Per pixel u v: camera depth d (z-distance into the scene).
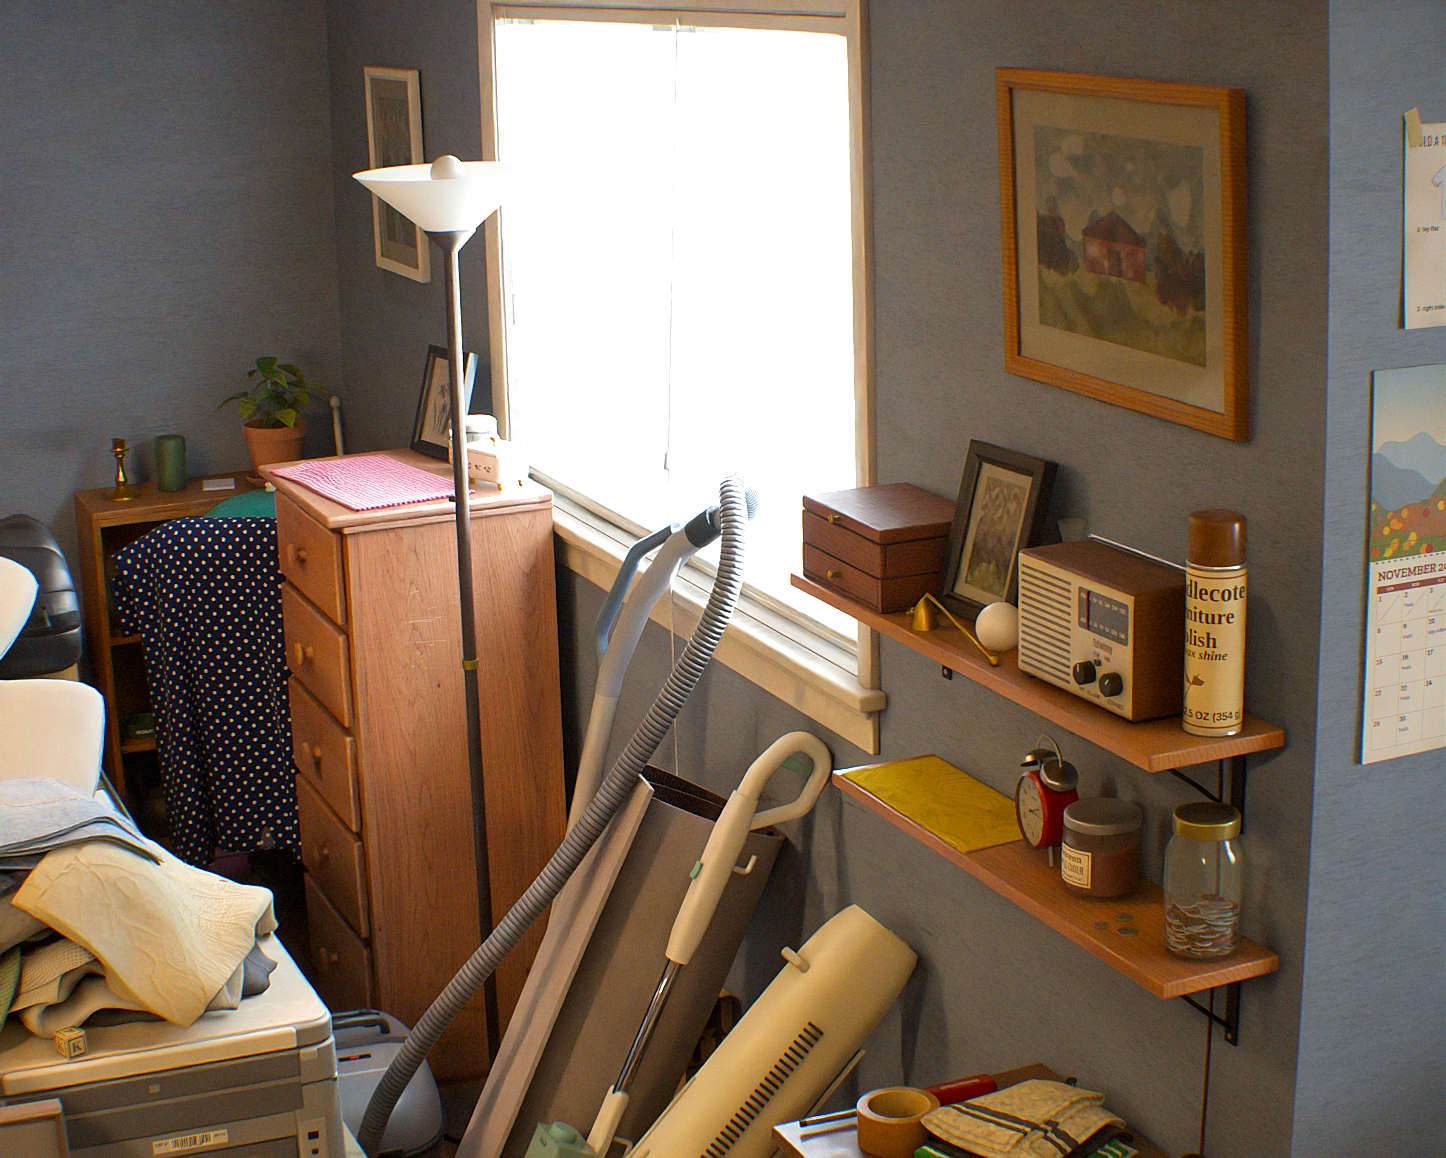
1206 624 2.623
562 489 4.791
